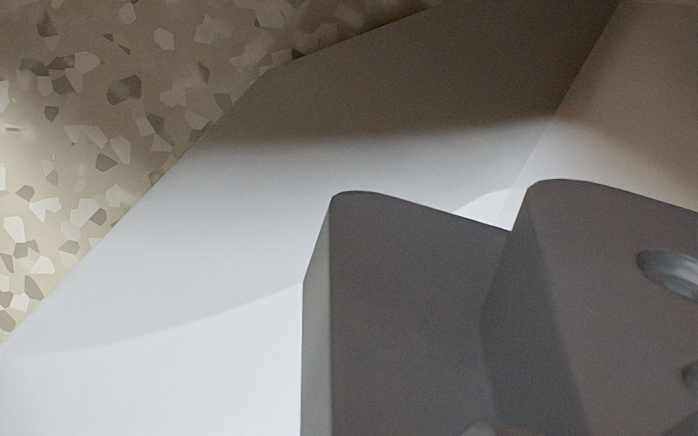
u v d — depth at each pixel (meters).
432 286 0.098
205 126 0.187
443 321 0.094
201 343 0.116
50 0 0.186
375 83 0.153
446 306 0.096
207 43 0.182
